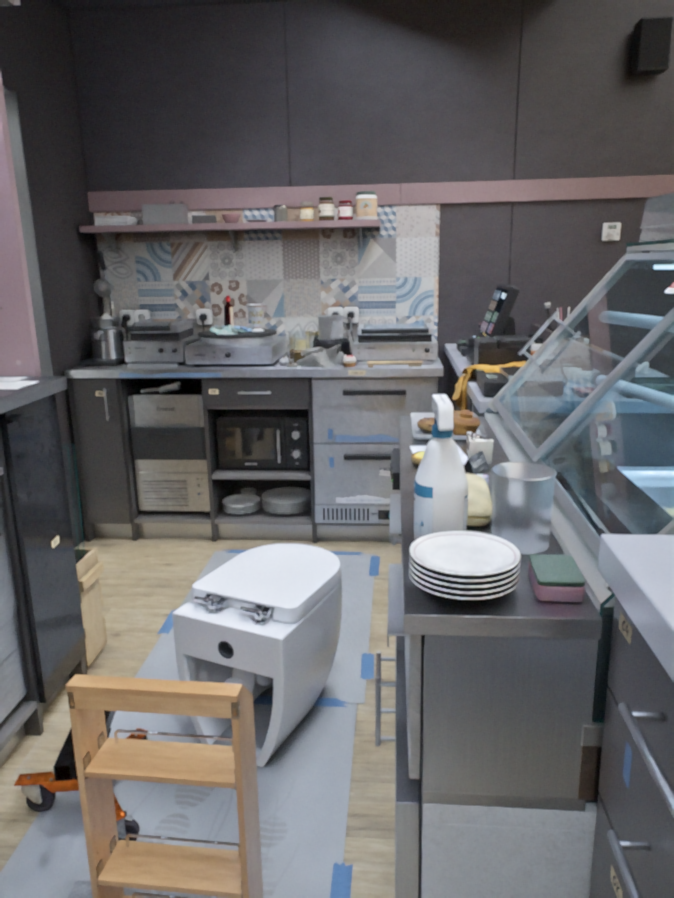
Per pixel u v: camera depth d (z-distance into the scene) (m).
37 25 3.182
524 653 0.957
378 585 3.074
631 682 0.849
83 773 1.365
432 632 0.958
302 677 1.974
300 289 3.730
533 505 1.117
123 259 3.765
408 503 1.396
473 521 1.259
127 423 3.500
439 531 1.141
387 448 3.370
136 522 3.600
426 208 3.575
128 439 3.514
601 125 3.423
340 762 1.986
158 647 2.604
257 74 3.488
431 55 3.405
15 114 3.008
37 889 1.606
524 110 3.433
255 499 3.715
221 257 3.721
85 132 3.625
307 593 1.984
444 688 0.981
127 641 2.654
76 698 1.321
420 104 3.463
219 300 3.780
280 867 1.647
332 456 3.402
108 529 3.678
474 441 1.631
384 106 3.479
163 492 3.598
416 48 3.402
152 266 3.762
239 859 1.468
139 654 2.563
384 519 3.463
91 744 1.395
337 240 3.650
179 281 3.771
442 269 3.655
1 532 1.921
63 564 2.219
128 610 2.894
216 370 3.318
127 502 3.552
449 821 1.036
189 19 3.450
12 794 1.897
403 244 3.629
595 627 0.936
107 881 1.426
